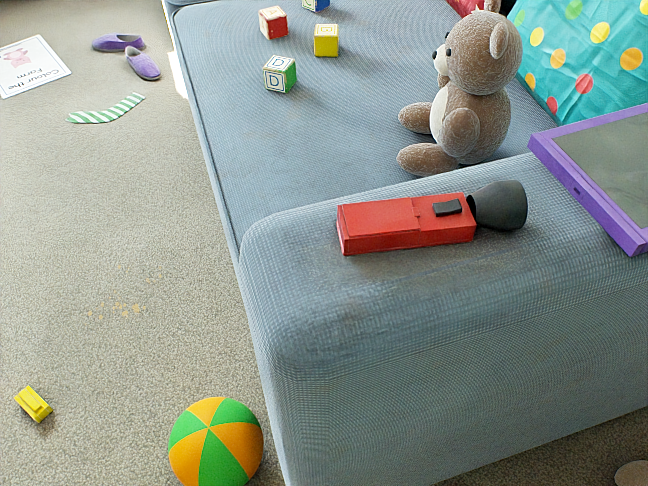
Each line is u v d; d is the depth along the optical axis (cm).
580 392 67.9
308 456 55.8
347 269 44.0
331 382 43.0
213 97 88.0
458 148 66.9
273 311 42.7
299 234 46.4
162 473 91.8
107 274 118.7
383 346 42.4
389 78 88.9
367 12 103.1
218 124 83.7
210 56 95.0
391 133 80.0
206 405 85.2
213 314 112.0
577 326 50.7
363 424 52.1
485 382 54.1
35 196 134.2
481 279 43.9
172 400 100.1
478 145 68.8
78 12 193.2
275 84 86.0
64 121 153.1
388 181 73.9
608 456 92.9
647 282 48.3
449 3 105.3
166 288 116.2
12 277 118.3
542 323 47.5
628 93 68.2
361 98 85.5
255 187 74.1
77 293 115.5
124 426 97.0
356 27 99.4
